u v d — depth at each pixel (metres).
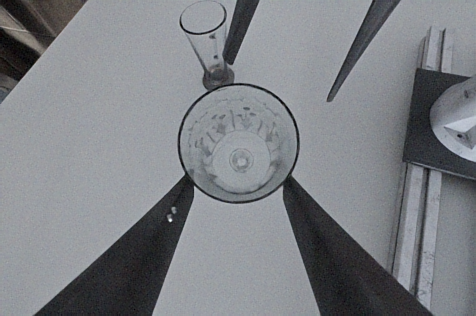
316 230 0.097
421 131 0.400
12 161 0.540
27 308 0.413
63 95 0.600
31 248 0.454
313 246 0.096
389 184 0.418
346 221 0.404
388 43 0.538
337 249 0.084
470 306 0.339
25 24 1.097
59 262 0.437
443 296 0.348
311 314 0.359
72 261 0.435
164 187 0.469
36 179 0.513
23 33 1.173
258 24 0.612
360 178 0.429
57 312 0.060
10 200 0.501
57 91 0.608
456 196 0.397
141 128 0.531
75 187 0.494
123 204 0.466
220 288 0.388
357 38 0.158
